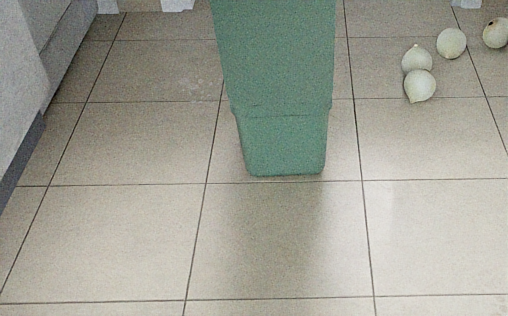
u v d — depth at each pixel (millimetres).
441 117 1409
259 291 1045
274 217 1174
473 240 1130
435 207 1194
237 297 1036
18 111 1157
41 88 1257
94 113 1421
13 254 1106
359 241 1129
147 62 1584
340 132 1368
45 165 1286
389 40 1666
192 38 1674
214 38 1674
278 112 1122
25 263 1091
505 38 1587
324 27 961
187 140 1347
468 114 1417
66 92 1484
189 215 1178
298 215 1178
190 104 1447
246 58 1006
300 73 1044
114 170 1275
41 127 1360
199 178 1256
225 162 1293
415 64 1469
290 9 927
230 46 982
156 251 1111
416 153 1314
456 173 1267
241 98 1087
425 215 1178
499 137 1354
